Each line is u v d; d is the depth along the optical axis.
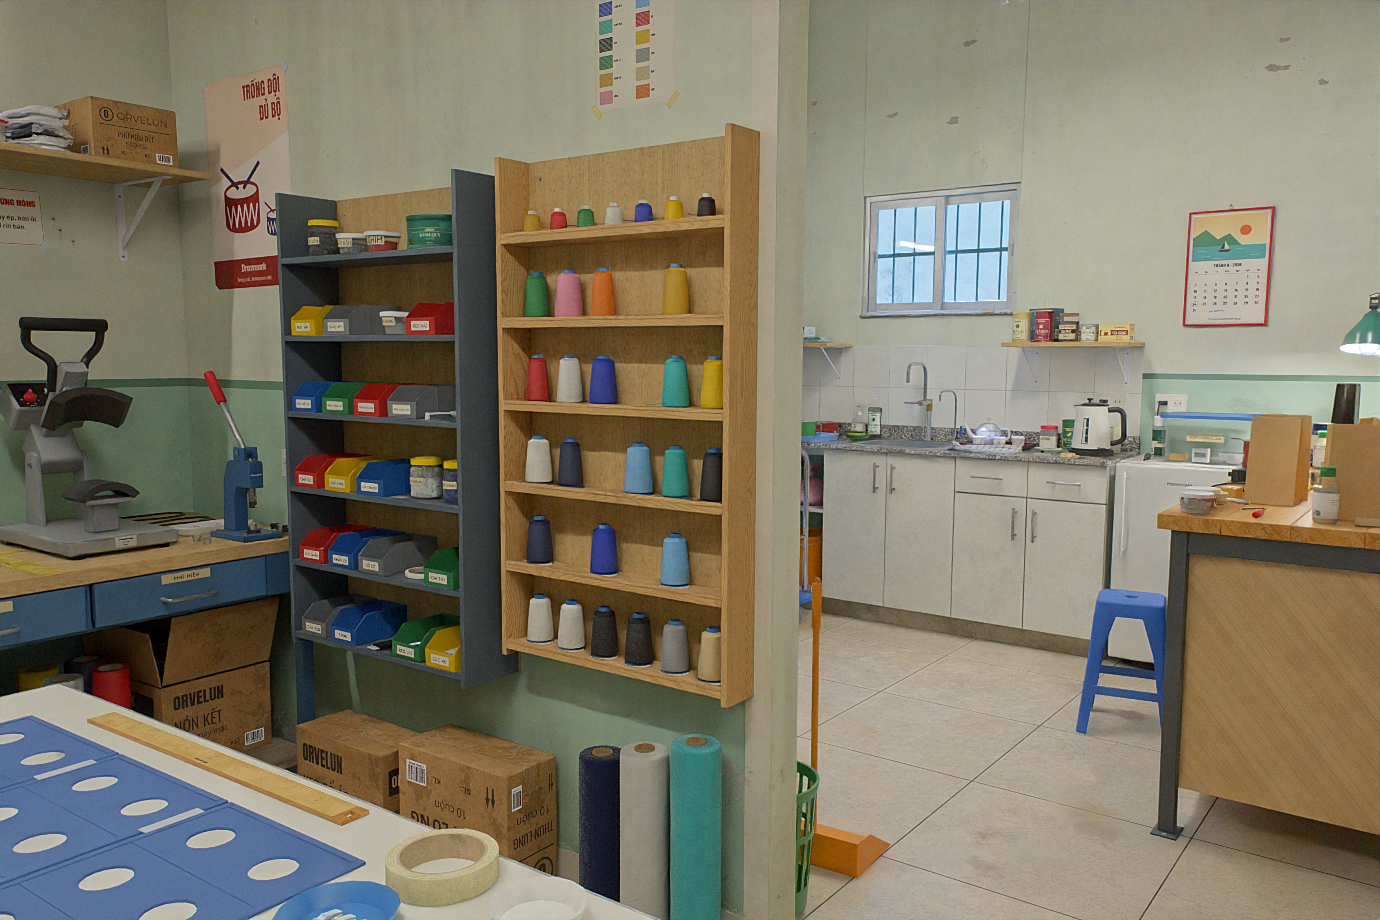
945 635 4.869
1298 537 2.627
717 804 2.143
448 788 2.468
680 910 2.154
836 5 5.421
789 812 2.219
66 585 2.423
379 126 2.691
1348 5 4.165
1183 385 4.609
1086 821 2.963
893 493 4.932
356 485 2.592
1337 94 4.206
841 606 5.214
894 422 5.417
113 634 2.874
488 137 2.469
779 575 2.125
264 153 2.985
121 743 1.320
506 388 2.379
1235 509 2.891
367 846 1.046
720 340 2.122
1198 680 2.847
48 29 2.967
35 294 2.978
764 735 2.146
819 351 5.638
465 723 2.690
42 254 2.986
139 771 1.226
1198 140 4.500
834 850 2.659
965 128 5.079
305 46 2.838
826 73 5.484
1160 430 4.510
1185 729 2.877
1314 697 2.693
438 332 2.388
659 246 2.192
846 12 5.392
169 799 1.150
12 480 2.963
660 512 2.249
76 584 2.439
